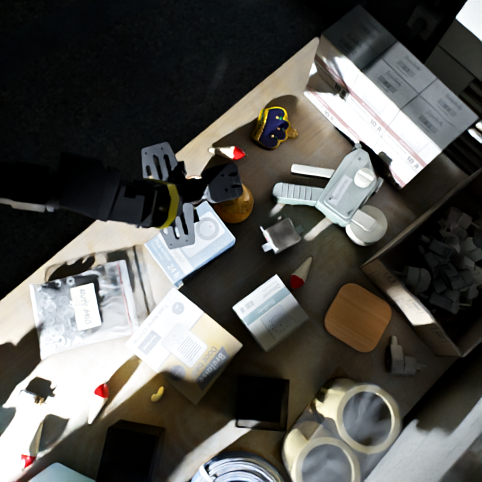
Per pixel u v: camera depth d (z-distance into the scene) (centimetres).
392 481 66.8
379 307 79.5
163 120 172.9
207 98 175.3
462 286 75.8
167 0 184.8
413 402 76.9
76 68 177.3
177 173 64.0
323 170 82.6
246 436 75.2
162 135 171.5
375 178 81.6
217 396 76.6
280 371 77.7
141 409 75.9
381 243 83.0
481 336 70.3
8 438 74.6
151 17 182.9
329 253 82.4
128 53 179.1
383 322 78.9
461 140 94.7
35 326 78.7
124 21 182.3
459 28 75.3
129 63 178.1
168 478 73.6
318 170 82.6
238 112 88.4
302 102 89.1
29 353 77.6
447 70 83.2
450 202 84.6
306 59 91.2
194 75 177.4
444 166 86.6
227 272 81.3
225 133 87.3
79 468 73.7
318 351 78.5
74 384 76.6
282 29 182.7
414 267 79.1
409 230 73.8
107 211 51.9
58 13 182.6
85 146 170.0
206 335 73.4
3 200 48.7
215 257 79.2
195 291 80.5
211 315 79.6
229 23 182.9
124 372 77.2
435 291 77.2
